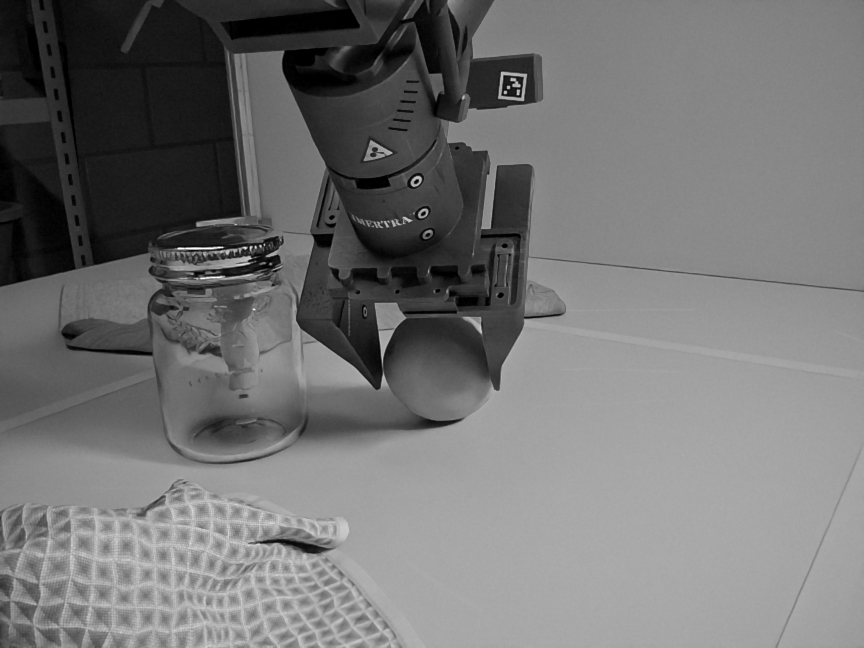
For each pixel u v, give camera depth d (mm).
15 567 250
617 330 647
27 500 419
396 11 304
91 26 1948
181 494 312
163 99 2136
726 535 361
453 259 397
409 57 324
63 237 1960
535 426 480
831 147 710
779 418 476
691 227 799
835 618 304
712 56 748
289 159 1087
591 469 426
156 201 2160
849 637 295
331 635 302
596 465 430
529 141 876
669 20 761
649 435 462
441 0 302
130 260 988
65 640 253
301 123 1059
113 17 1991
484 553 356
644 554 350
